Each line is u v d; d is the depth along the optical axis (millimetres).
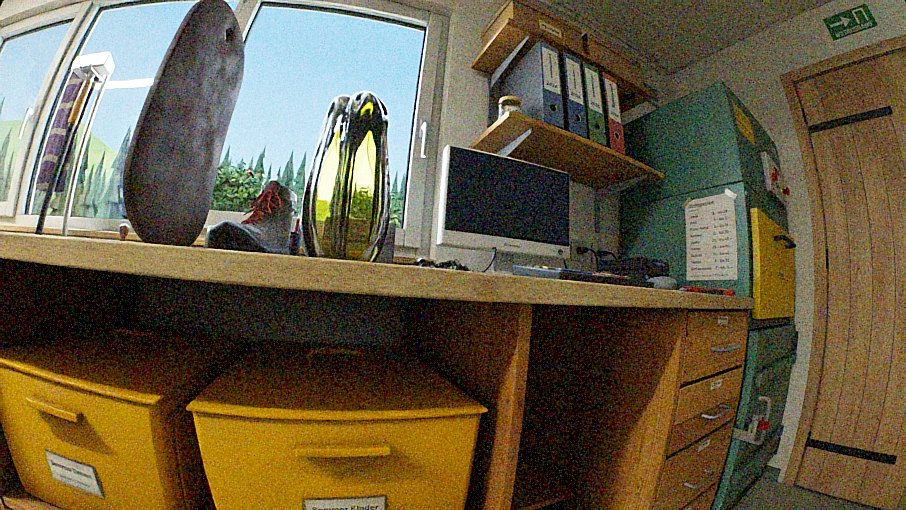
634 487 606
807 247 976
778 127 1070
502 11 943
